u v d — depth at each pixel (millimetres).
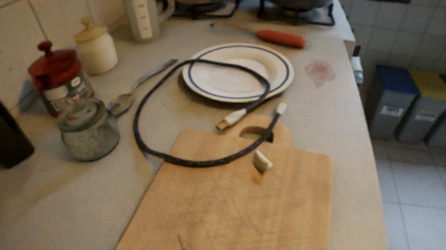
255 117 366
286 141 331
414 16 1244
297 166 301
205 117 394
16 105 420
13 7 385
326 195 271
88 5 561
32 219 274
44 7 443
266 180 289
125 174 322
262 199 272
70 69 377
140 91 451
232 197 276
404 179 1313
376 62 1487
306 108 400
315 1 609
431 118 1327
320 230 242
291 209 262
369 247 239
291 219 253
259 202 270
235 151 322
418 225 1115
